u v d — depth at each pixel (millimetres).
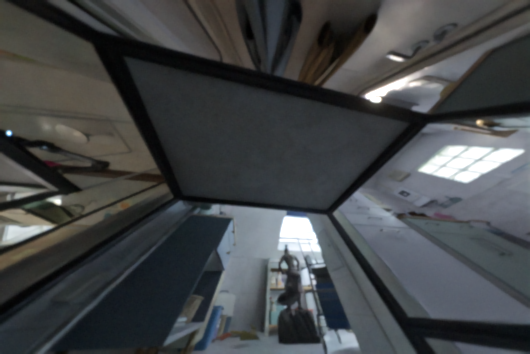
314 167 522
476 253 705
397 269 573
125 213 517
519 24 295
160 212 519
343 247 888
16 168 571
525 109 218
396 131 417
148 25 409
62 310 351
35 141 799
